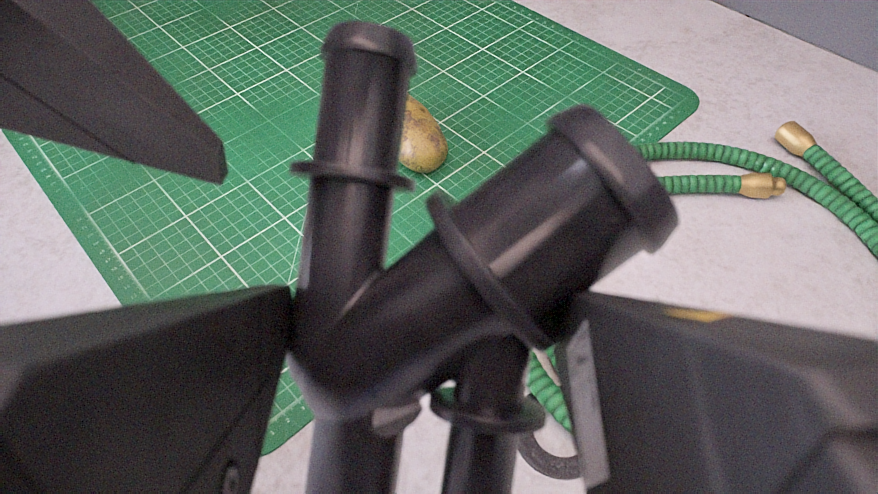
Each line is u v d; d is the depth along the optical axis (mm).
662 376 73
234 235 396
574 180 110
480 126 465
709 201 413
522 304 114
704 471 62
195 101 491
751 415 53
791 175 412
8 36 123
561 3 588
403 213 407
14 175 440
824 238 390
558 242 110
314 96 493
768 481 51
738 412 55
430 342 117
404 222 401
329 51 130
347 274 127
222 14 579
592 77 504
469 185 423
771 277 370
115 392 58
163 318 73
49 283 376
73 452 51
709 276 371
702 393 63
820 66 513
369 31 125
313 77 510
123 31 562
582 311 110
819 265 376
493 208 115
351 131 126
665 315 82
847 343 60
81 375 52
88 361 53
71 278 378
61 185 429
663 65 517
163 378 68
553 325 134
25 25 120
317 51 536
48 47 124
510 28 555
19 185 433
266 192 422
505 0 588
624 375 87
